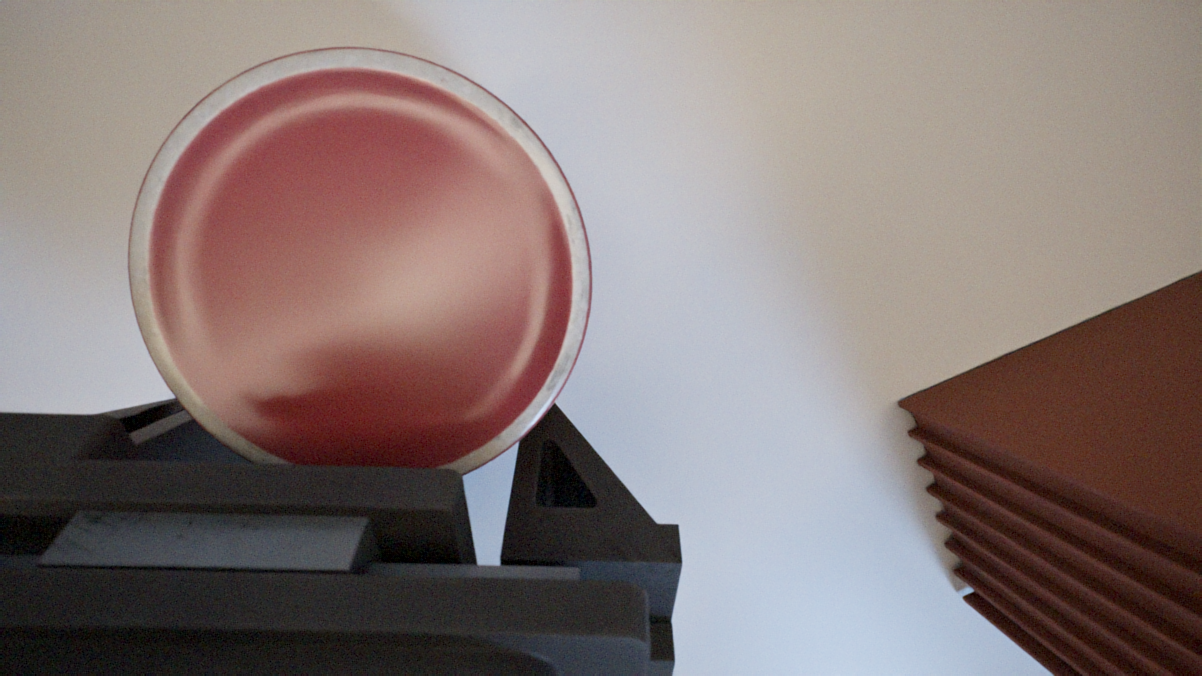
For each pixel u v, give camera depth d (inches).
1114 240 9.03
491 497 8.60
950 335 8.98
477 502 8.59
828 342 8.80
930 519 9.37
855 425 9.02
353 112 4.21
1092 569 6.57
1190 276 9.24
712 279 8.49
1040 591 7.68
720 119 8.19
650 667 4.46
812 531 9.20
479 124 4.27
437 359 4.51
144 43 7.36
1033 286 9.00
